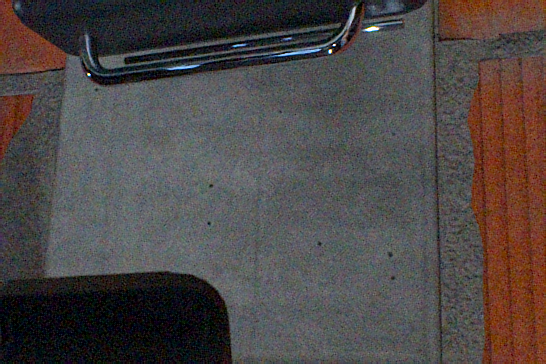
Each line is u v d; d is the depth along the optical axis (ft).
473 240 1.927
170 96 2.145
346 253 1.926
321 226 1.958
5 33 2.411
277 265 1.960
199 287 0.353
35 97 2.330
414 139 1.956
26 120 2.320
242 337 1.936
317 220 1.964
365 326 1.873
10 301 0.348
